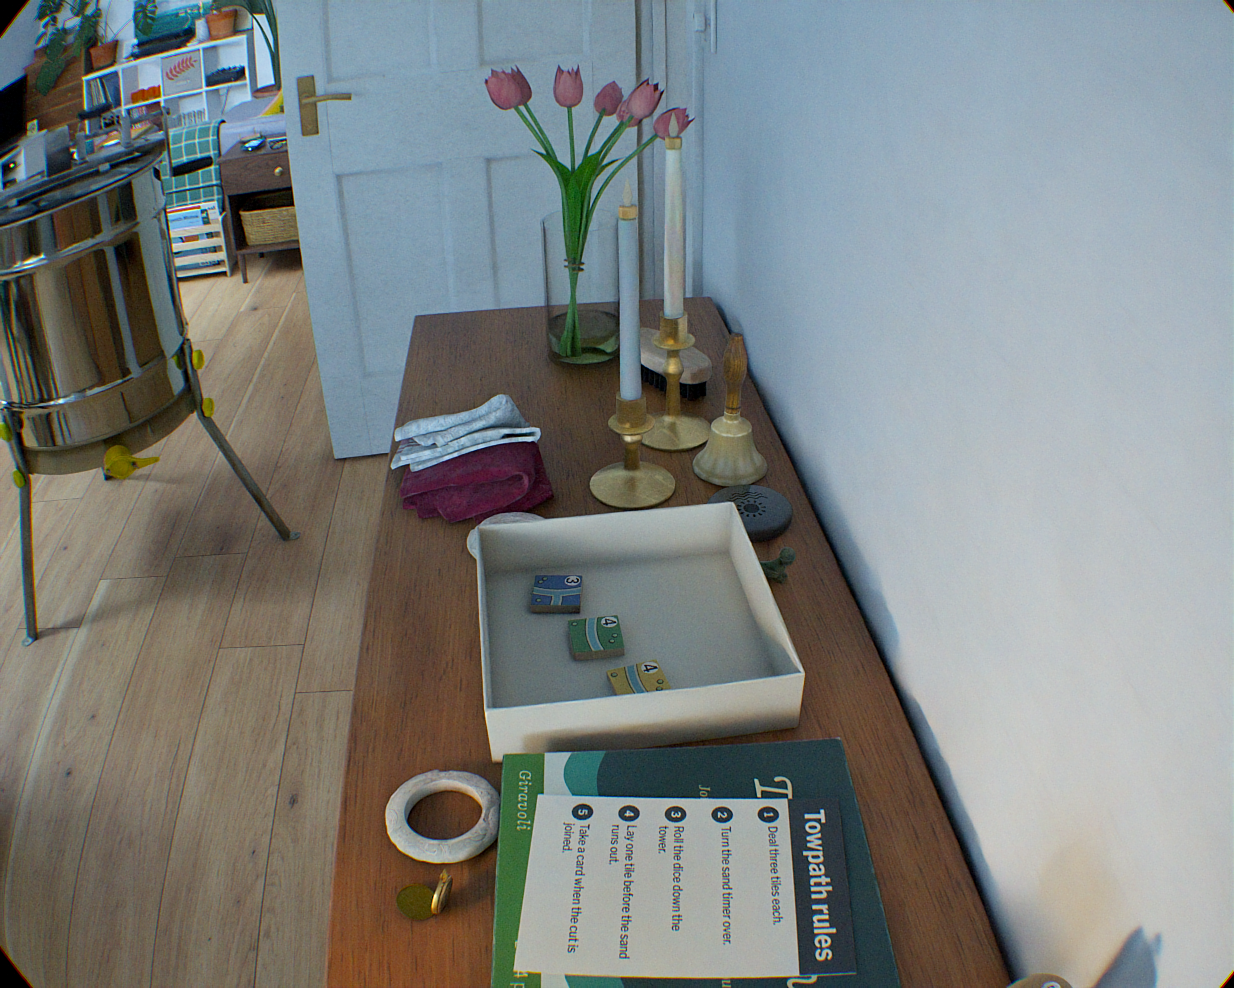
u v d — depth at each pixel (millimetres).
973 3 556
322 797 1722
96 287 1806
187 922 1456
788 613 913
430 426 1140
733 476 1091
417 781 733
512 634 890
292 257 4173
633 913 606
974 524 665
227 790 1723
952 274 664
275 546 2379
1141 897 435
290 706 1919
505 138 2331
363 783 745
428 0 2121
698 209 1594
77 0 6388
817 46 898
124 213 1806
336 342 2528
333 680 1985
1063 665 543
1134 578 462
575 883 627
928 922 625
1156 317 422
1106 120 435
